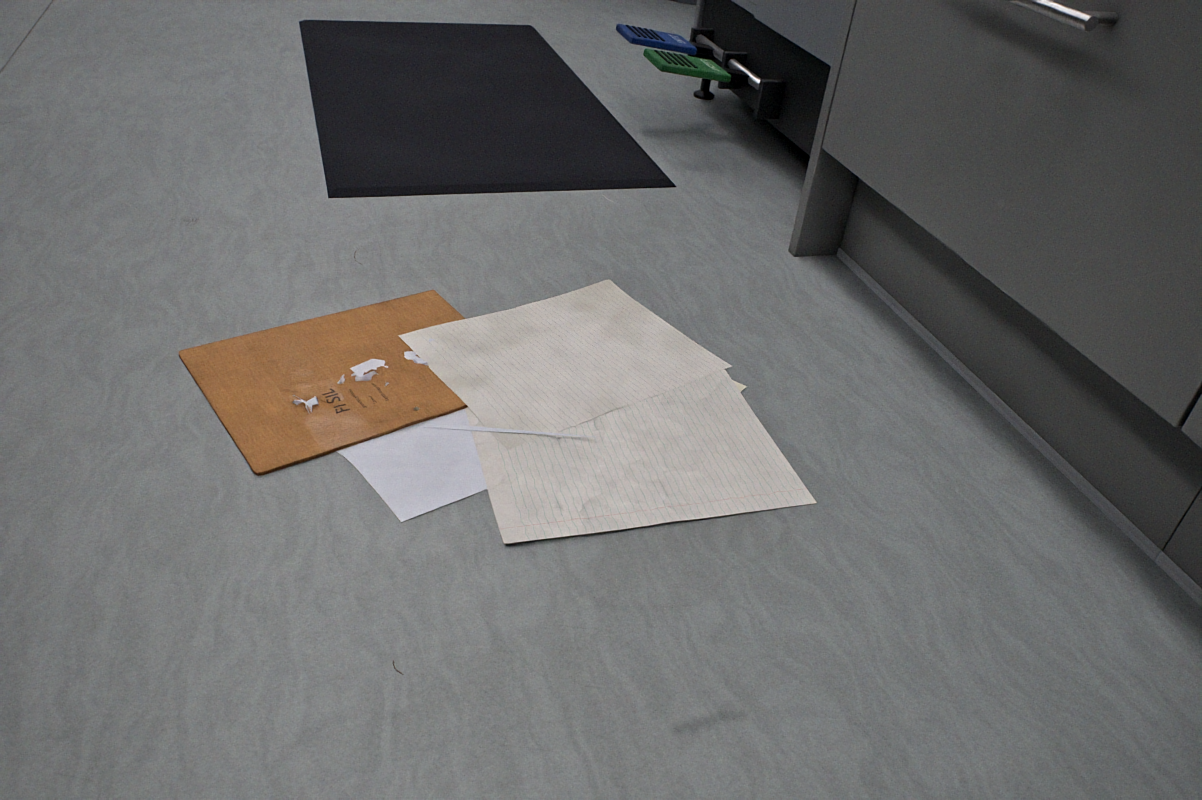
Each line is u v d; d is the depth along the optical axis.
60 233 1.079
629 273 1.135
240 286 1.020
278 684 0.608
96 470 0.758
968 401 0.971
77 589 0.656
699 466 0.837
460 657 0.640
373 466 0.793
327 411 0.843
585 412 0.884
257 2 2.009
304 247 1.109
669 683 0.639
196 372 0.875
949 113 0.897
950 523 0.807
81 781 0.541
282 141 1.375
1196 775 0.619
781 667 0.660
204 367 0.883
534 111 1.569
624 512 0.776
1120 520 0.822
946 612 0.719
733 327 1.051
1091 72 0.731
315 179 1.274
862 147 1.044
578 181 1.337
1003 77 0.824
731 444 0.868
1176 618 0.738
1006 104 0.823
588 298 1.072
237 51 1.711
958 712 0.642
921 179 0.948
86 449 0.777
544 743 0.591
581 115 1.576
